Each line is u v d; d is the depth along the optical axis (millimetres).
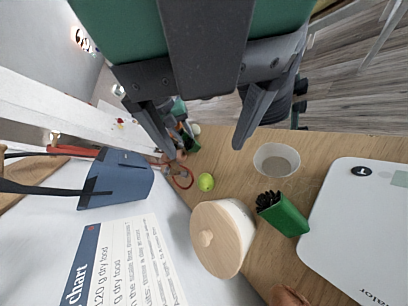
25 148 342
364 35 678
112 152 315
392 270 117
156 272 182
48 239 166
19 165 262
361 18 709
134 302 141
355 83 652
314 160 196
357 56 676
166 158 560
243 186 278
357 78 651
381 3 661
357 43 691
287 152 229
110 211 263
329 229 155
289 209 163
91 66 3077
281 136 246
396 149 143
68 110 1008
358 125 601
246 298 201
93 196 205
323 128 701
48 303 116
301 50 369
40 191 160
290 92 465
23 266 132
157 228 271
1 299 107
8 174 227
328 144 189
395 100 538
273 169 239
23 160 284
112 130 1291
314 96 780
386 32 491
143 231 247
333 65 749
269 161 250
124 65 50
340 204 154
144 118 88
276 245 202
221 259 154
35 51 1340
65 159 371
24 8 1070
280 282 185
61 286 130
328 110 707
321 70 791
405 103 516
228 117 1346
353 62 682
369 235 132
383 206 131
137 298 145
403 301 109
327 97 727
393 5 525
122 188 240
